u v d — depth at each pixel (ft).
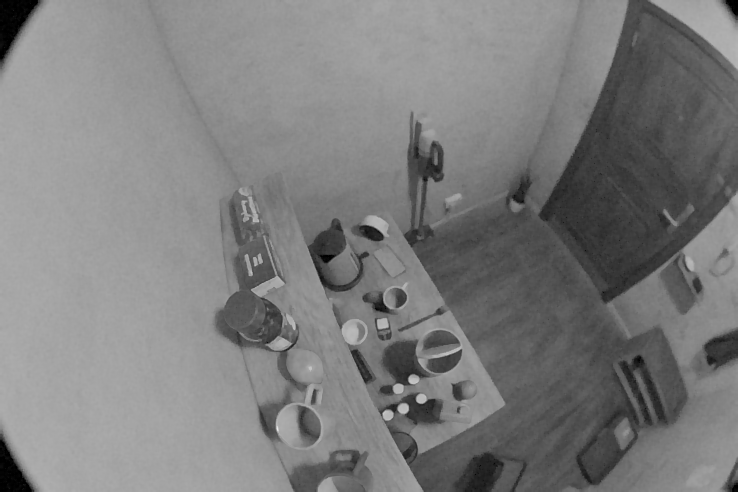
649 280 3.944
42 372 0.186
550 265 6.345
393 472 1.158
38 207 0.297
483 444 4.356
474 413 2.471
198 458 0.652
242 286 1.836
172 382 0.789
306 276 1.847
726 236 1.669
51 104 0.281
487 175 6.264
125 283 0.746
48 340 0.257
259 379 1.482
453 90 3.732
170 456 0.524
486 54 3.292
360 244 3.693
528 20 2.827
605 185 4.496
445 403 2.051
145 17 0.967
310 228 4.990
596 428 3.959
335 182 4.353
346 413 1.365
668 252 3.240
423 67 3.190
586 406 4.333
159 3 1.041
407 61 3.025
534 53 3.491
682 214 2.693
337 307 3.249
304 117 3.135
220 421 0.952
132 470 0.322
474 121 4.515
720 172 1.517
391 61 2.946
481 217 7.285
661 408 3.221
